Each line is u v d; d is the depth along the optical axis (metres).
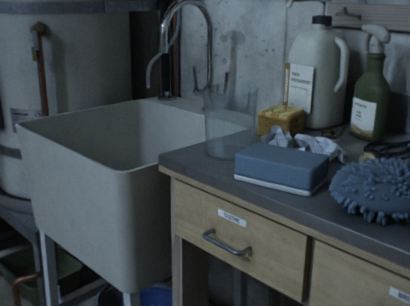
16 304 1.697
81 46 1.643
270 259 0.915
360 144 1.161
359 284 0.782
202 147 1.133
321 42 1.205
